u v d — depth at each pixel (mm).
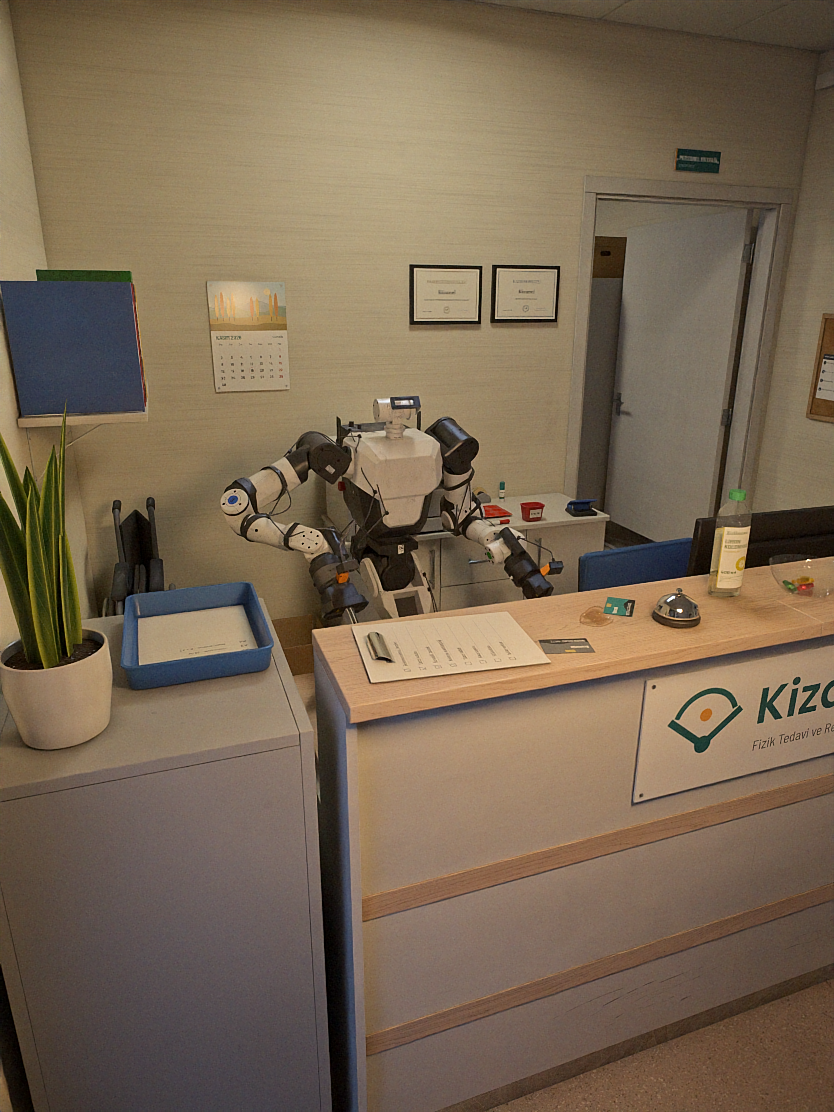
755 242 3858
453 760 1227
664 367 4388
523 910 1389
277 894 1175
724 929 1613
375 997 1328
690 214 4293
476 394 3316
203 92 2621
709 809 1477
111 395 1846
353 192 2889
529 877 1369
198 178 2695
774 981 1747
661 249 4307
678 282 4198
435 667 1164
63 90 2484
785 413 3786
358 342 3069
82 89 2501
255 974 1208
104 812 1034
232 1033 1229
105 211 2628
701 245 3995
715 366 3987
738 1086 1602
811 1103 1568
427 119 2901
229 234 2785
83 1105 1170
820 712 1491
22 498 1010
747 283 3938
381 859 1238
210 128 2661
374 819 1208
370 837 1217
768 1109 1556
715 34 3154
